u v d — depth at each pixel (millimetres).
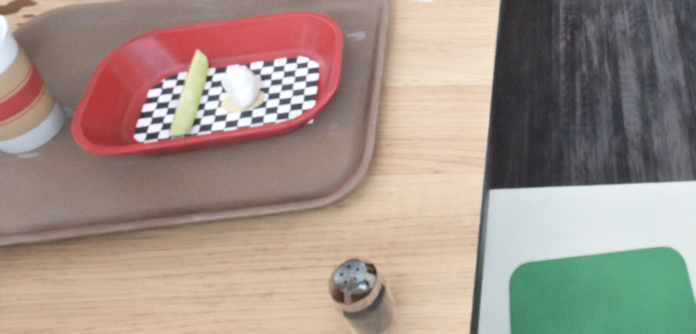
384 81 690
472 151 629
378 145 631
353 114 653
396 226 570
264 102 654
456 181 605
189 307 515
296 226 567
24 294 518
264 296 523
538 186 1430
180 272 535
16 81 568
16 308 510
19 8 752
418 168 614
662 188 932
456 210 583
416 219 576
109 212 568
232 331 503
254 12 754
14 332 497
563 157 1486
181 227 563
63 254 543
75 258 541
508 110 1579
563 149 1502
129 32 726
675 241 874
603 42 1757
